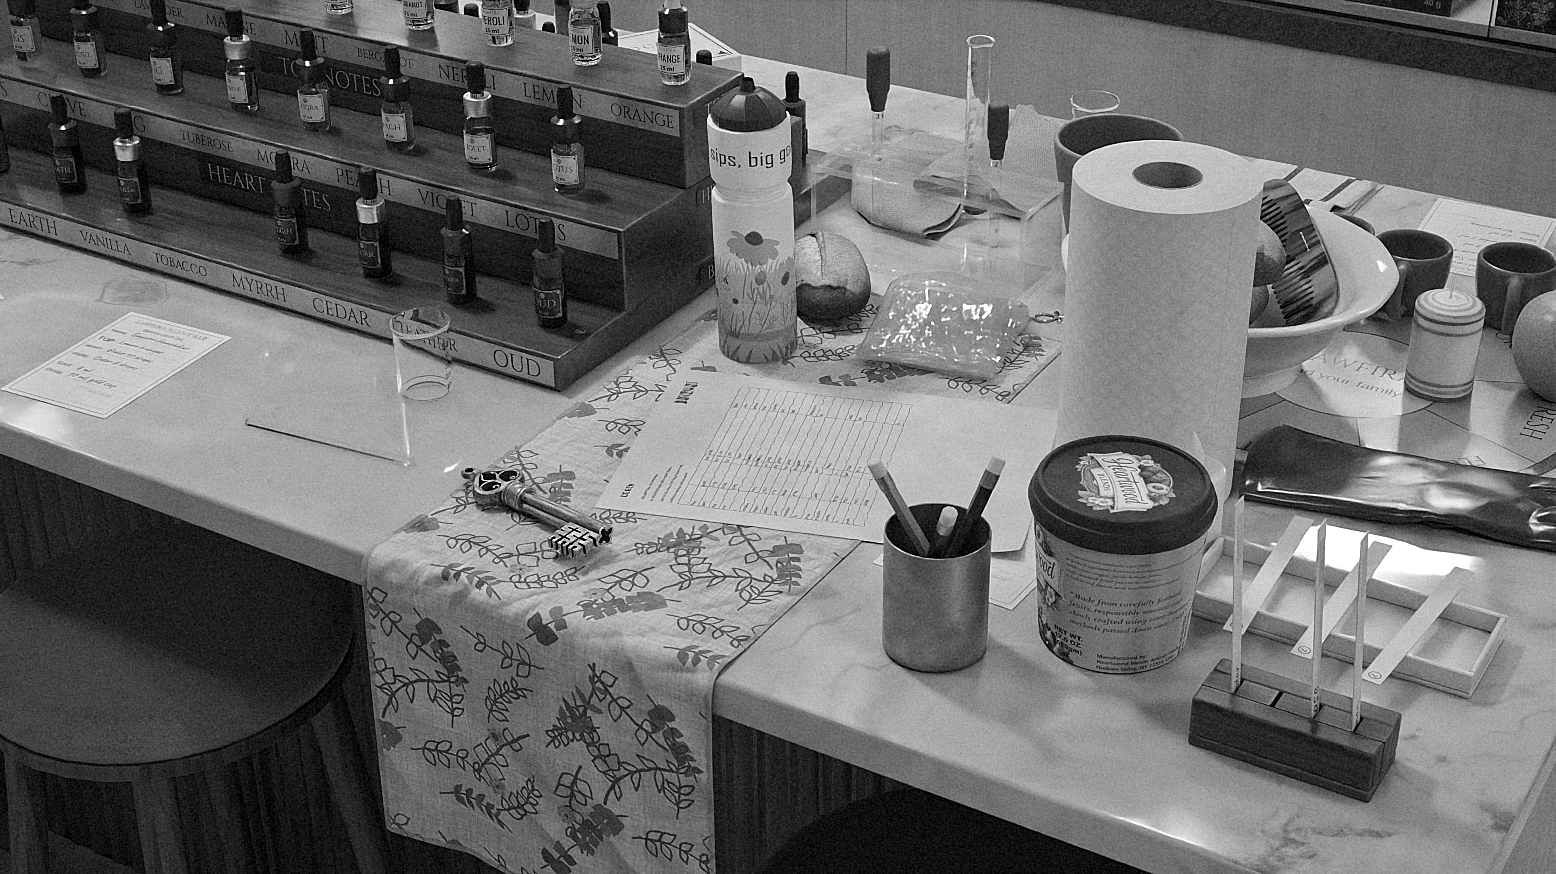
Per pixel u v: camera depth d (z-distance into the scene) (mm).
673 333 1787
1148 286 1441
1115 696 1359
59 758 1813
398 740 1563
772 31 3792
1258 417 1655
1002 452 1615
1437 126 3246
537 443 1635
